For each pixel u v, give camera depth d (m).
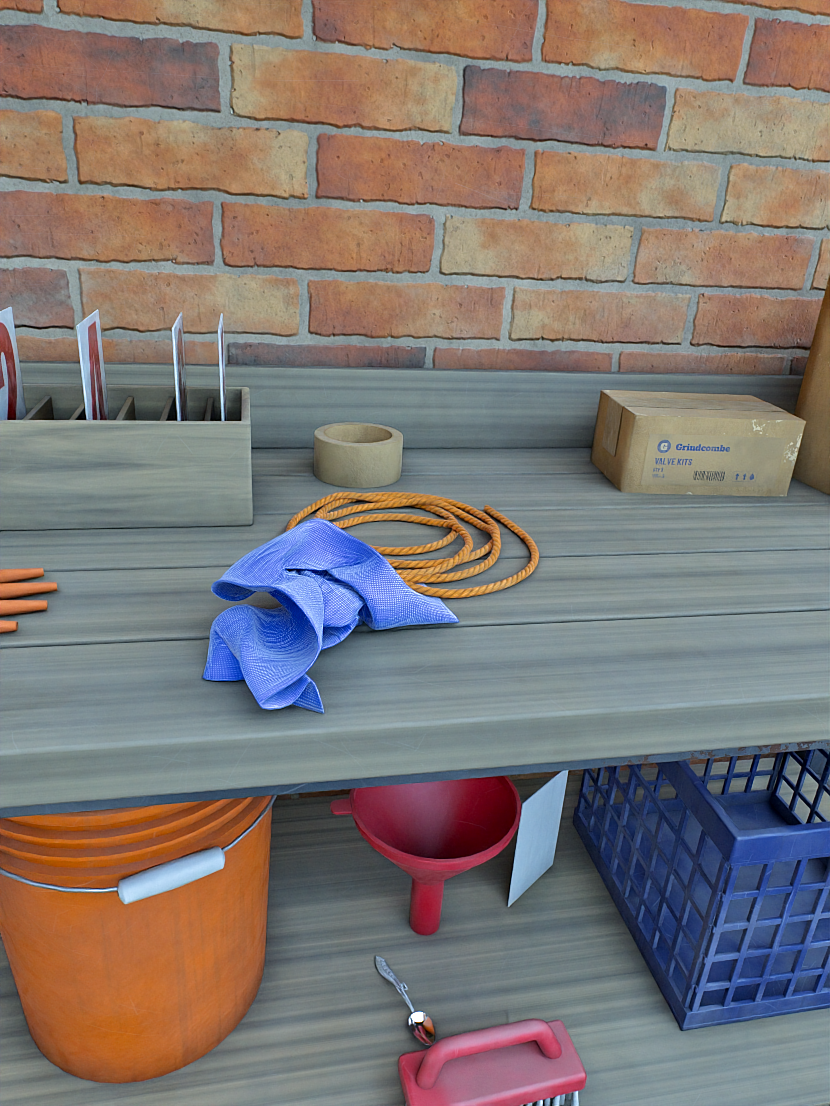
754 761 1.196
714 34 0.912
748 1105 0.818
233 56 0.833
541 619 0.614
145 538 0.713
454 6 0.853
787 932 1.011
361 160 0.896
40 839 0.642
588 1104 0.810
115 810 0.642
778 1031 0.895
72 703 0.480
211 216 0.890
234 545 0.710
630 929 1.004
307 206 0.904
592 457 1.012
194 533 0.730
